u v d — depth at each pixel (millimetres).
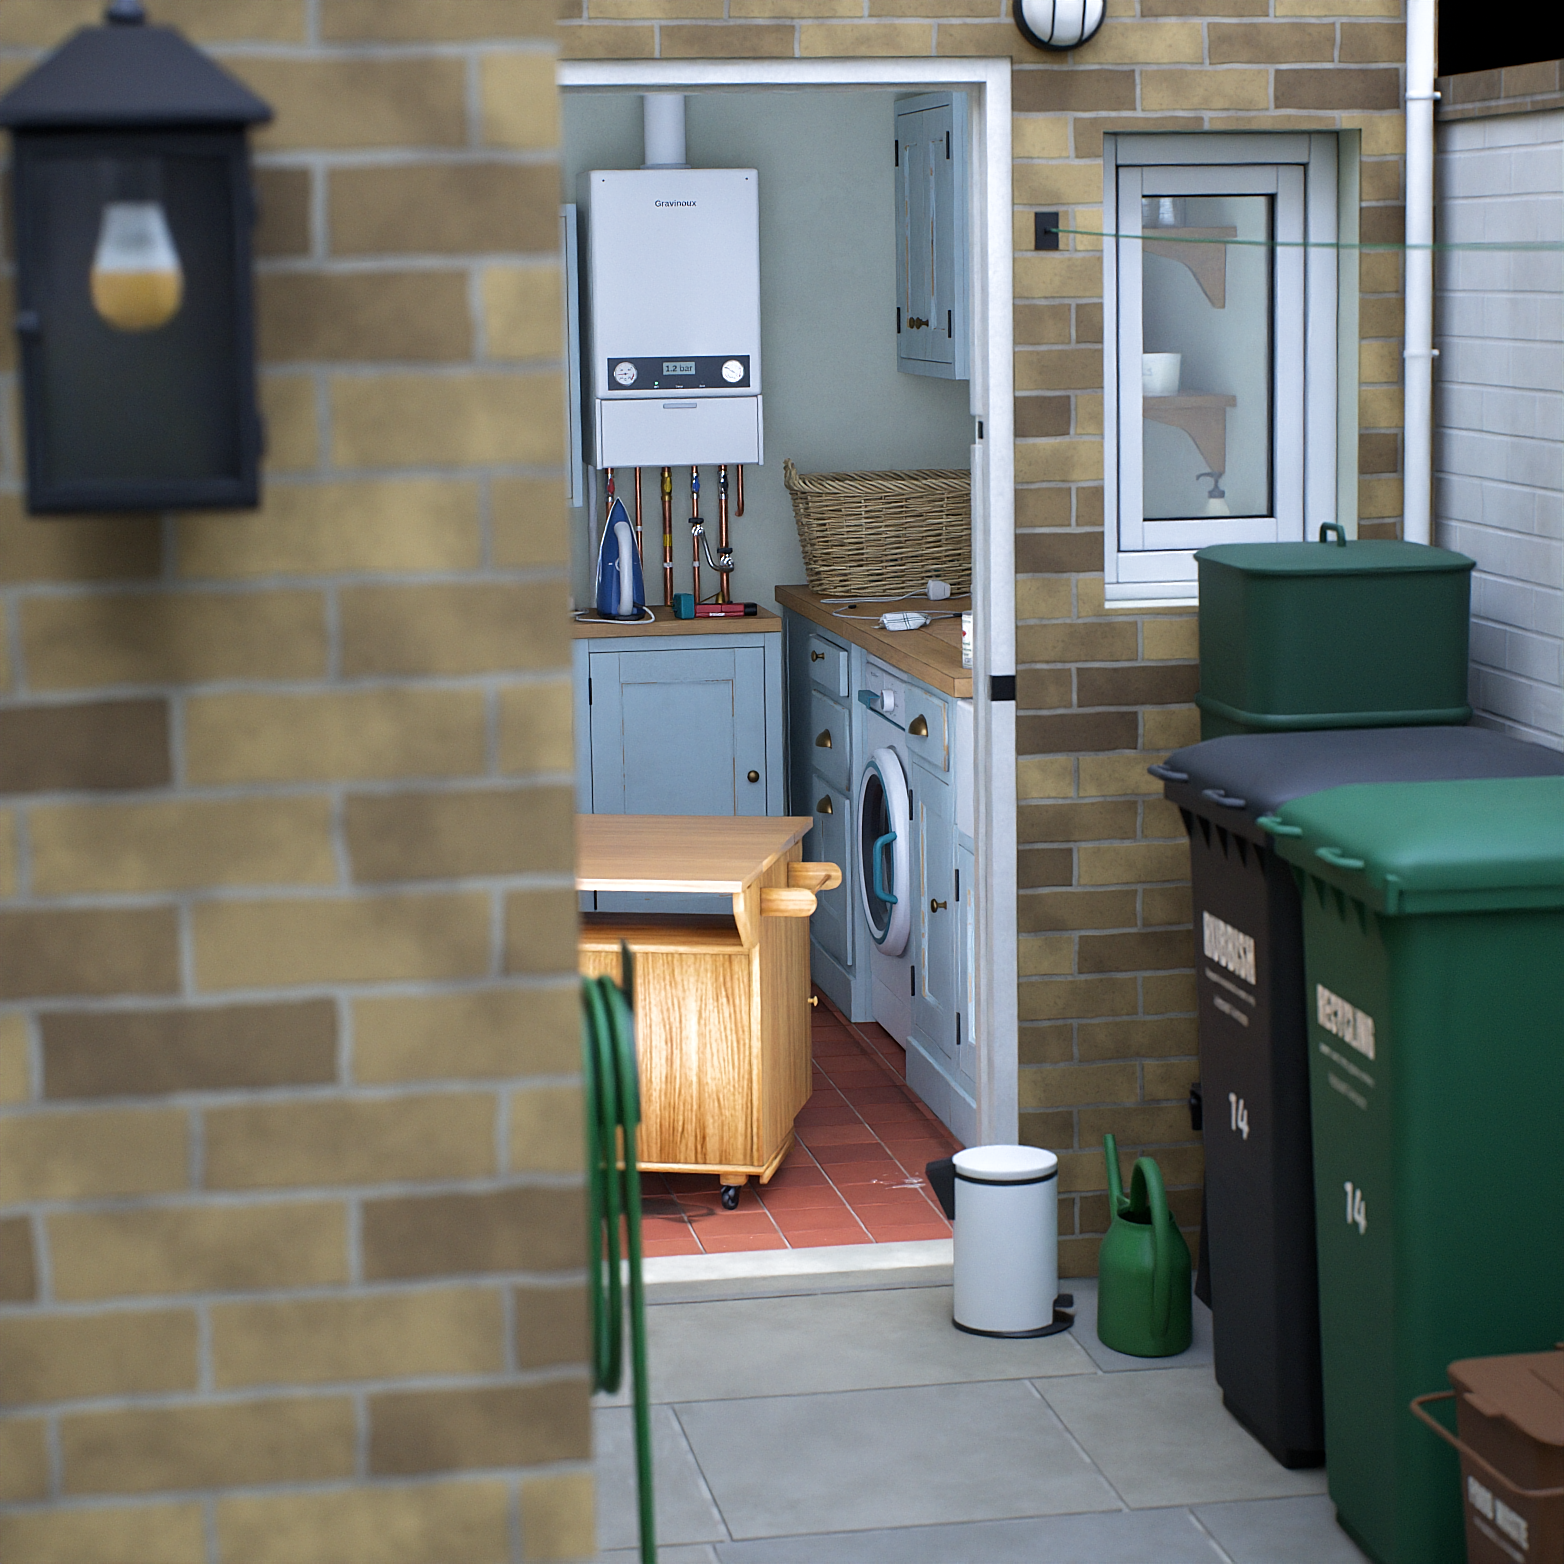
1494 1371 4242
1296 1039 4883
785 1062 6631
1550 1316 4452
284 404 2506
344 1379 2614
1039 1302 5682
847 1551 4746
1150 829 5908
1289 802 4705
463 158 2503
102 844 2528
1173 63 5731
